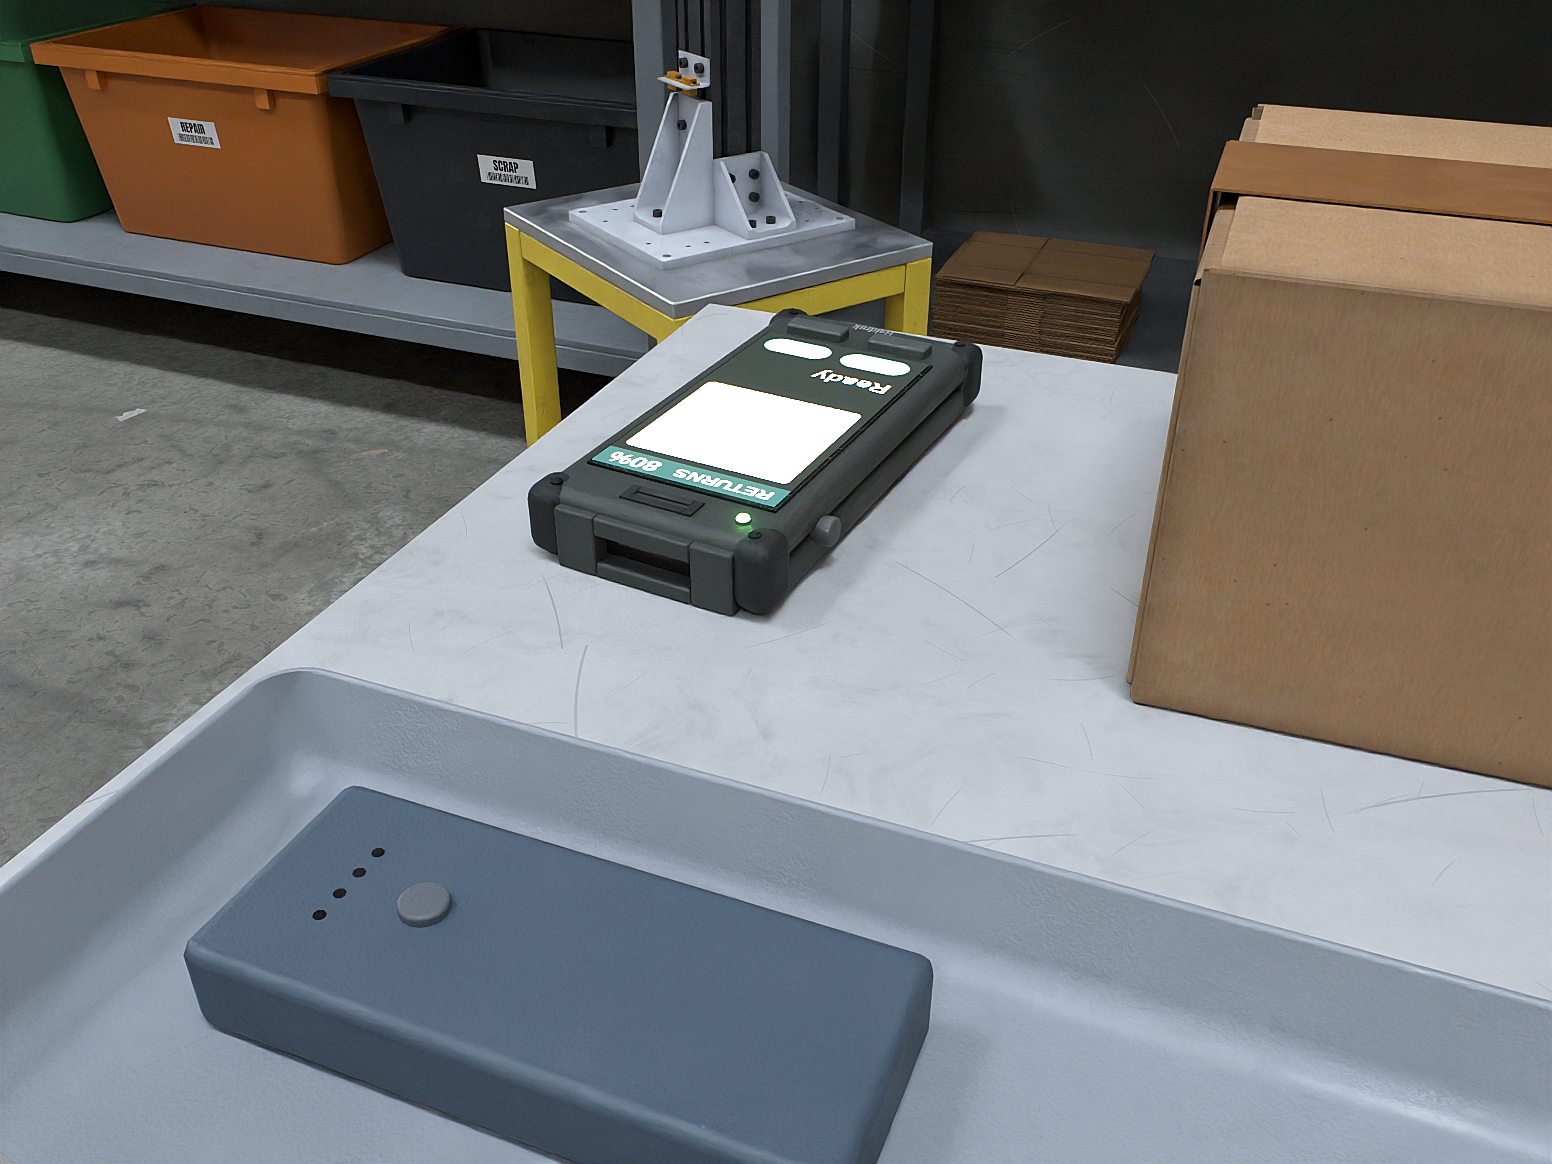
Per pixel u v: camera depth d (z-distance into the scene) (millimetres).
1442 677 319
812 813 274
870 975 245
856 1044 232
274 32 2405
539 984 243
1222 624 332
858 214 1522
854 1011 238
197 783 294
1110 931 258
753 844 283
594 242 1437
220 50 2461
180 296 2167
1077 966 264
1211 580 327
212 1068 251
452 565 409
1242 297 292
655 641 376
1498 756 324
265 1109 244
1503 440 288
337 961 247
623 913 257
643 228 1445
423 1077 238
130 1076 250
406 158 2015
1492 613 307
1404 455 297
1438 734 326
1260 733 342
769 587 376
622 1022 236
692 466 409
